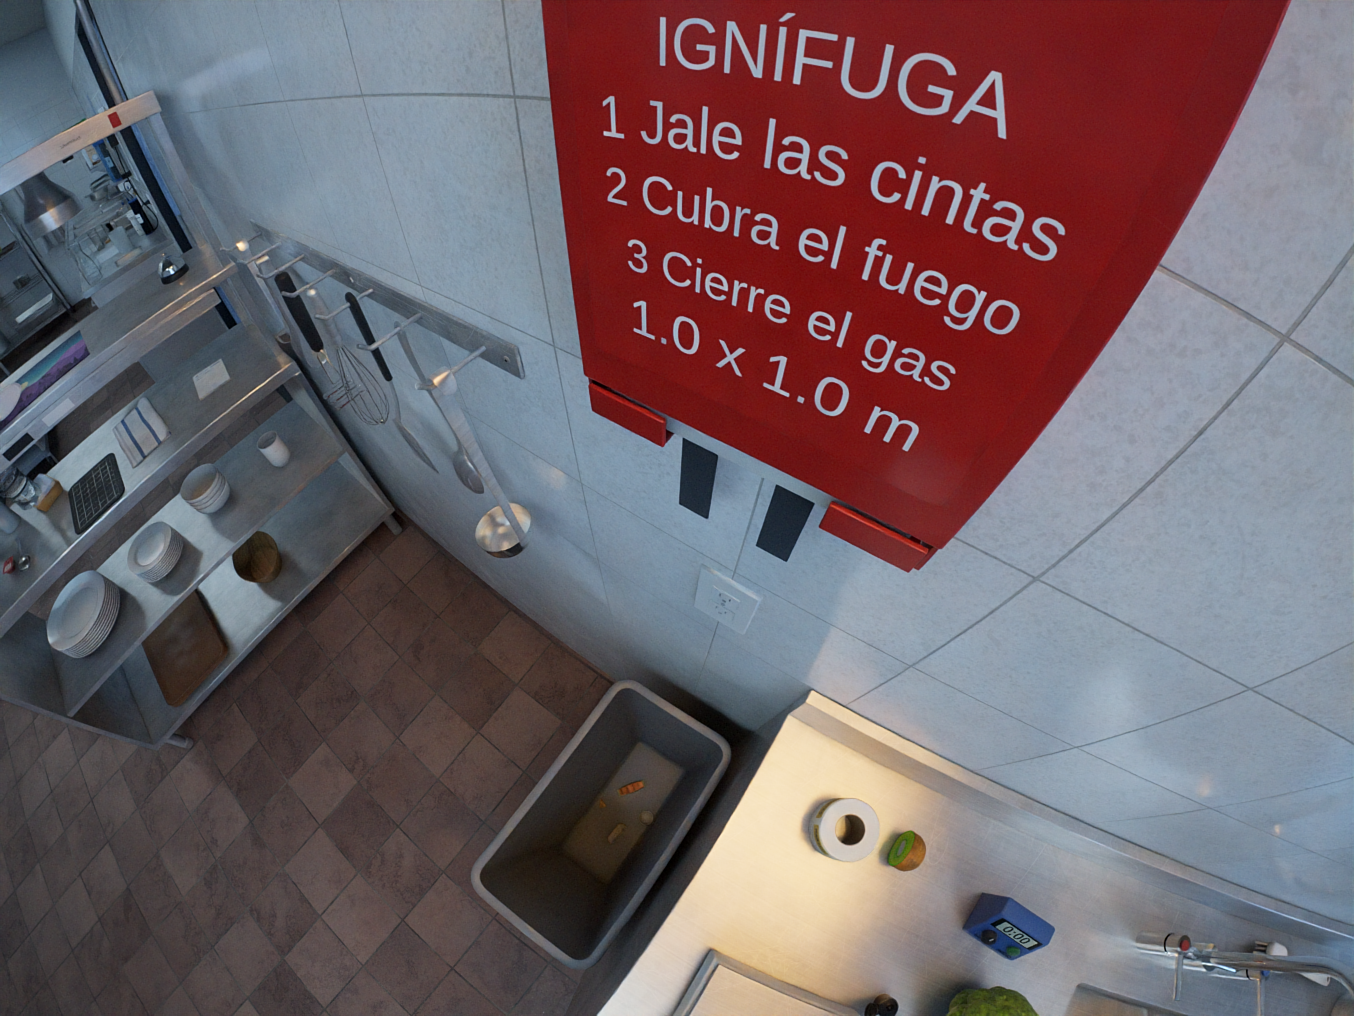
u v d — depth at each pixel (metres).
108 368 0.752
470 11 0.224
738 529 0.423
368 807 1.154
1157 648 0.223
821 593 0.414
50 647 0.858
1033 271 0.123
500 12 0.216
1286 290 0.100
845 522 0.245
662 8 0.132
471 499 0.929
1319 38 0.054
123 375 2.555
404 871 1.042
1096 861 0.428
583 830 1.166
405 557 1.756
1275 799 0.203
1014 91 0.096
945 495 0.198
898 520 0.225
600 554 0.680
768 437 0.243
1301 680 0.155
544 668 1.501
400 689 1.419
